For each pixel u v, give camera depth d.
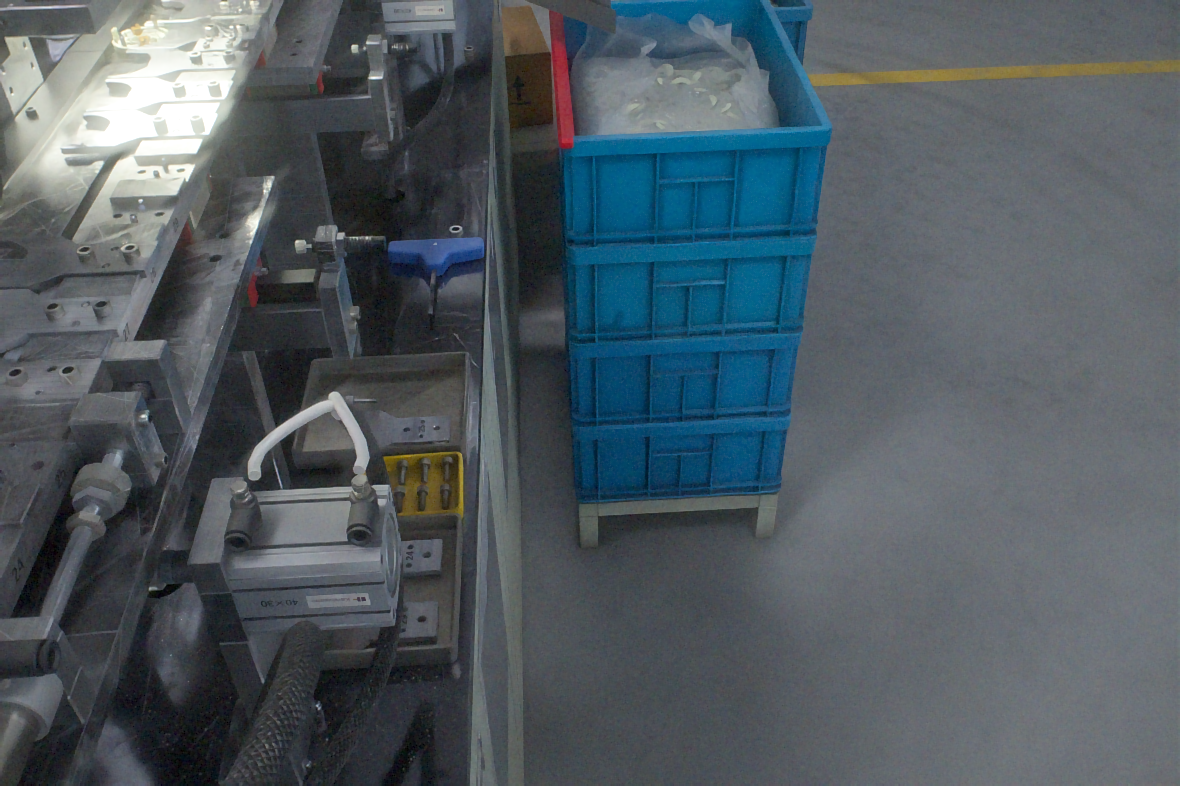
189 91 0.703
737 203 1.352
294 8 0.935
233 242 0.642
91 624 0.425
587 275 1.410
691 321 1.469
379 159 1.162
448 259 0.991
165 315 0.586
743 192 1.342
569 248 1.375
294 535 0.492
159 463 0.470
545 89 2.498
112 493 0.438
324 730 0.625
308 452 0.782
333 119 0.894
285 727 0.343
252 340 0.666
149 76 0.723
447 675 0.653
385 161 1.077
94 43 0.769
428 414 0.834
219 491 0.506
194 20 0.801
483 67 1.343
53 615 0.391
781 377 1.545
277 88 0.873
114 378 0.487
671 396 1.557
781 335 1.481
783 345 1.494
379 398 0.850
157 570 0.505
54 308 0.512
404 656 0.651
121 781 0.602
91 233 0.572
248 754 0.327
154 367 0.485
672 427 1.582
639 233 1.365
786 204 1.357
